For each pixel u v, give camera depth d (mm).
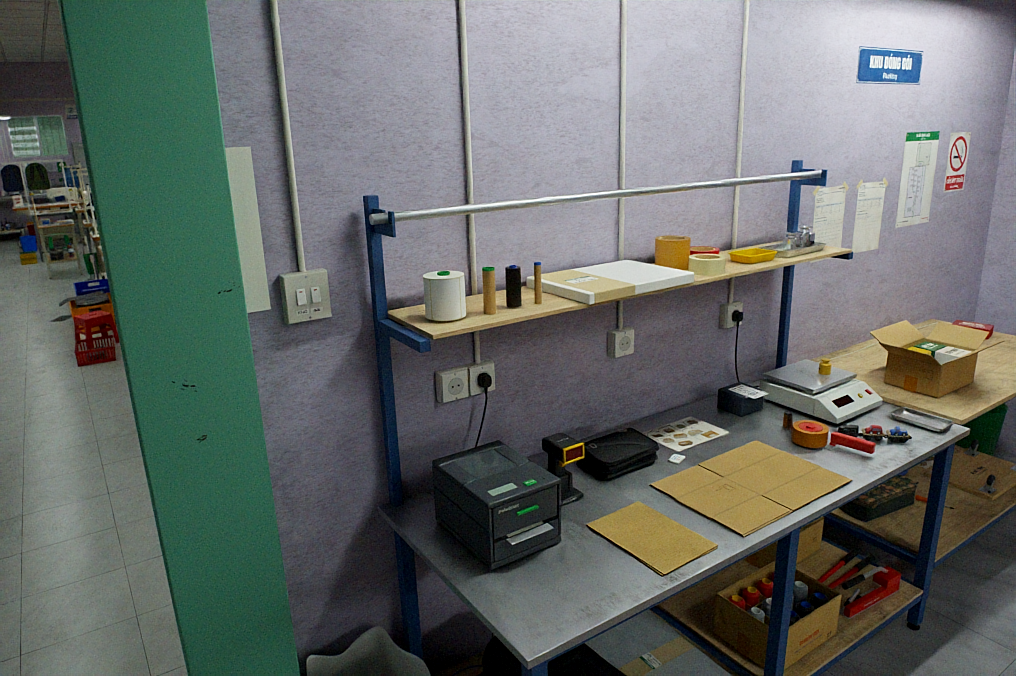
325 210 1714
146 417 1498
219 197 1481
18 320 7401
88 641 2607
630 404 2460
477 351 2033
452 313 1698
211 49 1409
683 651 2165
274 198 1641
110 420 4679
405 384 1947
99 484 3811
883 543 2741
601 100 2098
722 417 2464
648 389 2494
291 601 1901
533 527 1697
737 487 1978
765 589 2313
